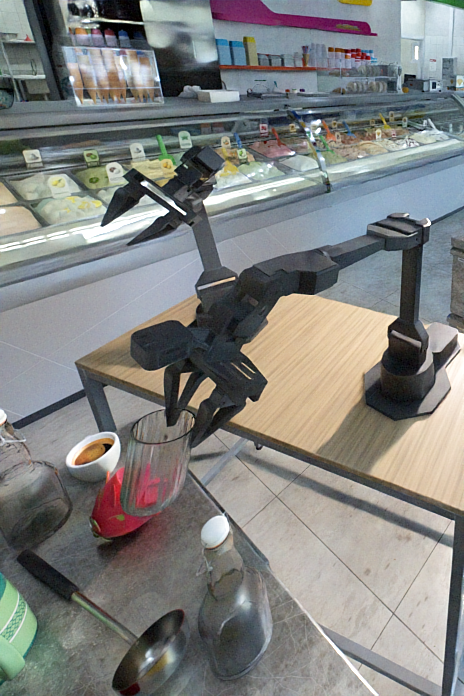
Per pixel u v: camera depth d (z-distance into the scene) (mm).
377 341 1110
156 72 3913
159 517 625
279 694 461
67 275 1648
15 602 470
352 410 890
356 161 3295
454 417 888
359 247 668
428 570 1310
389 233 737
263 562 580
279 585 555
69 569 558
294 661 487
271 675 475
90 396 1010
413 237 753
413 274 860
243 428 839
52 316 1647
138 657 477
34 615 501
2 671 448
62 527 605
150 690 438
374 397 916
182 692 458
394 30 7267
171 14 3903
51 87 3702
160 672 442
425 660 1114
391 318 1211
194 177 796
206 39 4212
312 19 5786
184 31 4028
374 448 807
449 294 2860
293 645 500
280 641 502
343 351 1065
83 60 1961
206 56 4250
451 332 1083
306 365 1009
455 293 1778
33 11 3496
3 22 7011
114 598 532
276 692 462
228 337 503
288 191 2560
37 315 1607
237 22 4982
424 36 9984
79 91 1980
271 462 1620
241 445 1554
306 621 521
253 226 2295
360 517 1447
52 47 3634
